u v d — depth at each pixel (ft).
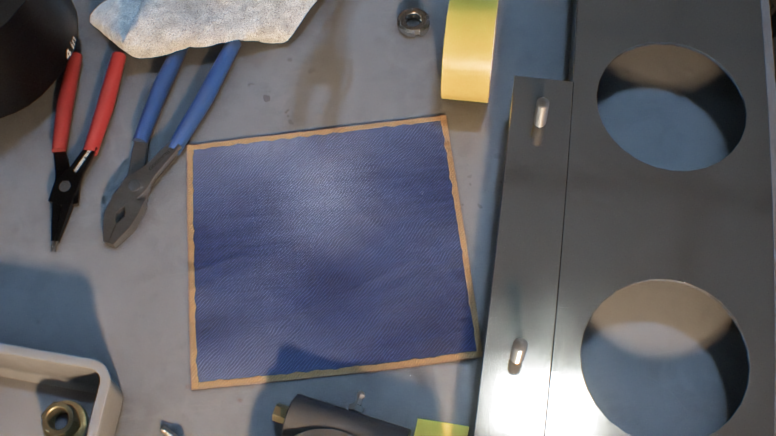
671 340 2.201
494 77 2.543
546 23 2.615
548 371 2.019
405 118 2.498
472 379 2.184
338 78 2.562
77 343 2.262
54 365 2.099
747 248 2.121
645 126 2.458
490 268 2.303
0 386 2.209
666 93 2.500
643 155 2.420
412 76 2.555
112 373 2.225
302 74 2.573
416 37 2.611
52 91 2.593
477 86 2.346
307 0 2.608
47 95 2.587
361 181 2.416
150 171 2.420
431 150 2.447
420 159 2.436
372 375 2.199
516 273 2.121
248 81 2.572
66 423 2.164
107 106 2.510
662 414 2.125
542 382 2.009
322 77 2.566
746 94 2.302
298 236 2.357
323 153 2.457
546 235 2.158
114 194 2.398
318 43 2.617
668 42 2.379
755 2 2.428
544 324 2.066
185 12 2.568
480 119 2.487
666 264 2.113
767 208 2.162
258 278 2.312
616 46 2.378
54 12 2.385
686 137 2.439
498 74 2.546
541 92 2.326
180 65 2.585
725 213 2.162
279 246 2.347
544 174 2.226
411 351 2.215
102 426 2.059
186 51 2.595
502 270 2.125
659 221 2.160
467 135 2.467
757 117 2.272
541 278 2.113
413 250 2.326
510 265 2.130
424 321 2.246
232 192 2.419
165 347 2.249
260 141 2.481
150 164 2.429
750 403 1.963
